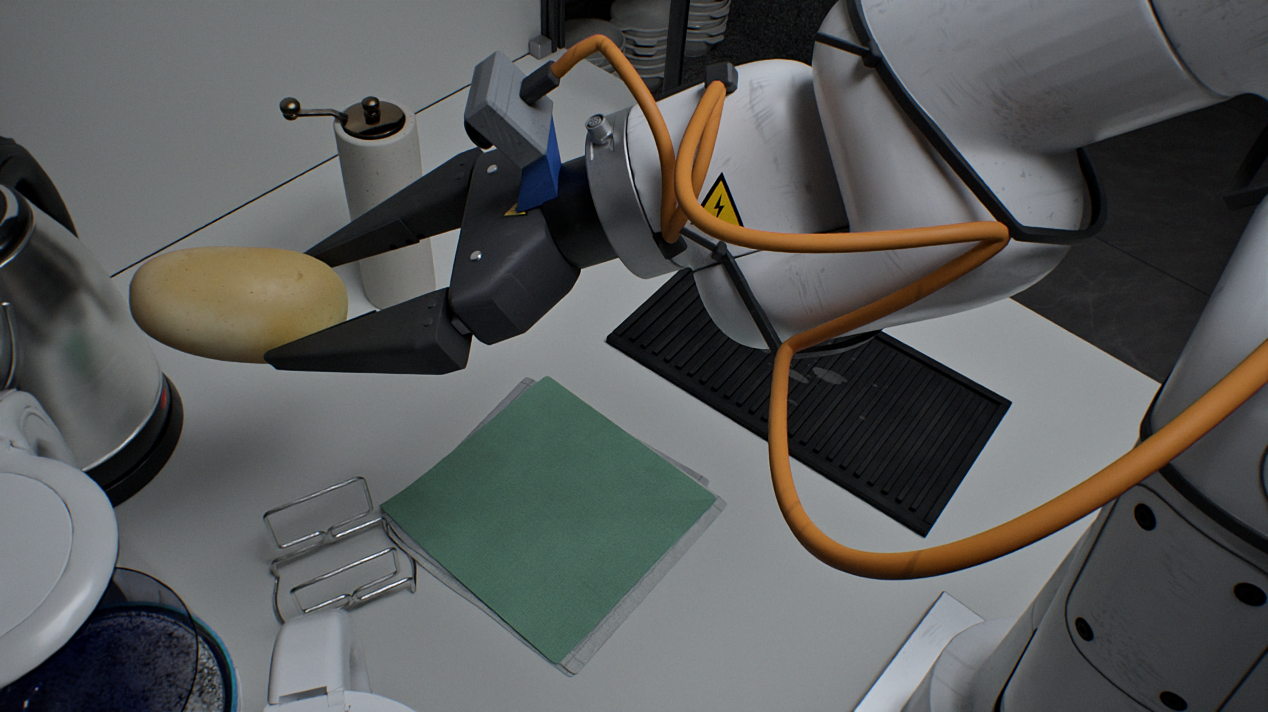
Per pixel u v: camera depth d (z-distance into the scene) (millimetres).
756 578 701
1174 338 2083
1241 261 242
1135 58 276
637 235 428
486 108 402
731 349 833
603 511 725
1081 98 294
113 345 655
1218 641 250
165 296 493
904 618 688
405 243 537
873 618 686
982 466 777
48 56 713
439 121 1028
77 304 621
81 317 624
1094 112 297
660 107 424
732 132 403
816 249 317
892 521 739
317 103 928
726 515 734
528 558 697
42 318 600
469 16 1018
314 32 882
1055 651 307
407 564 693
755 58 1953
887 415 802
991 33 299
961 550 218
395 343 457
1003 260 333
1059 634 303
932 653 653
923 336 866
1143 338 2077
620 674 649
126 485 706
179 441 749
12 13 678
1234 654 249
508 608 671
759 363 825
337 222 918
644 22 1813
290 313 510
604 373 817
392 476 740
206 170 873
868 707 626
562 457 755
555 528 714
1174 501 242
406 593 678
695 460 765
